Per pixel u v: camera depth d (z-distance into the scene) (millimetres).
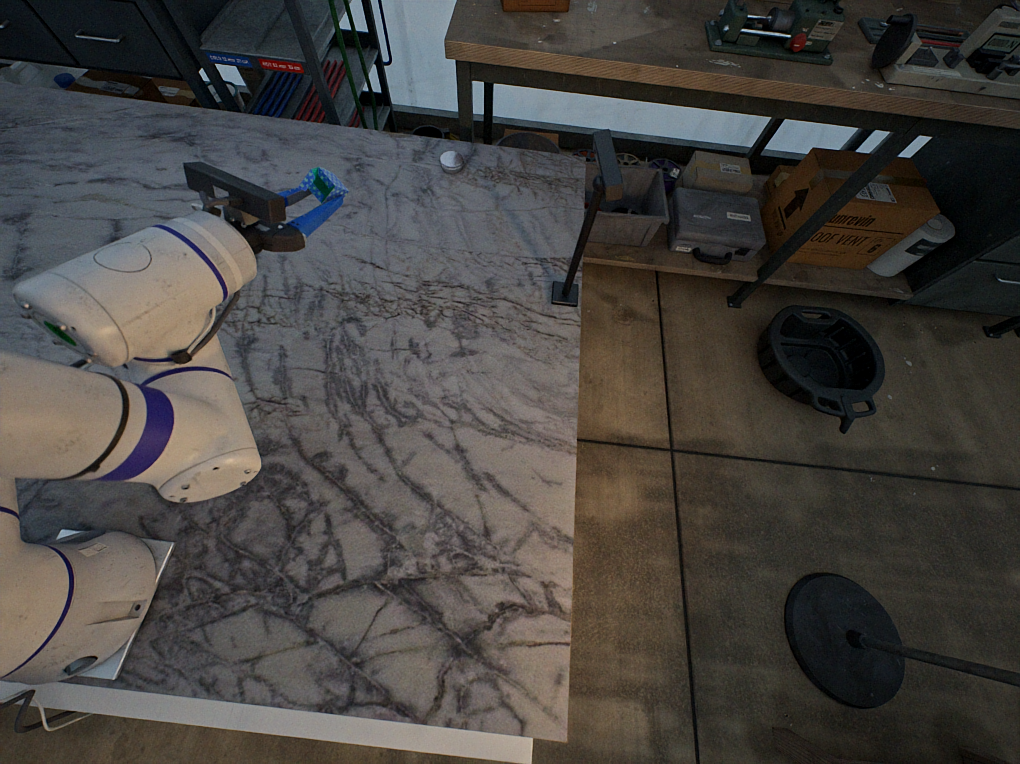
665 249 1618
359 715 541
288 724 535
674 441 1477
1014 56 932
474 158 1038
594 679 1151
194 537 621
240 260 461
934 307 1696
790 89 939
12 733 1028
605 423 1492
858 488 1442
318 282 841
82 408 306
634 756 1083
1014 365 1719
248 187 454
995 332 1754
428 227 926
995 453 1534
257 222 509
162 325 401
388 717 542
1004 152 1343
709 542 1332
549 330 824
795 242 1398
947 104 935
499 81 1016
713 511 1376
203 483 426
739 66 942
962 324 1799
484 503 669
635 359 1619
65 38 1116
